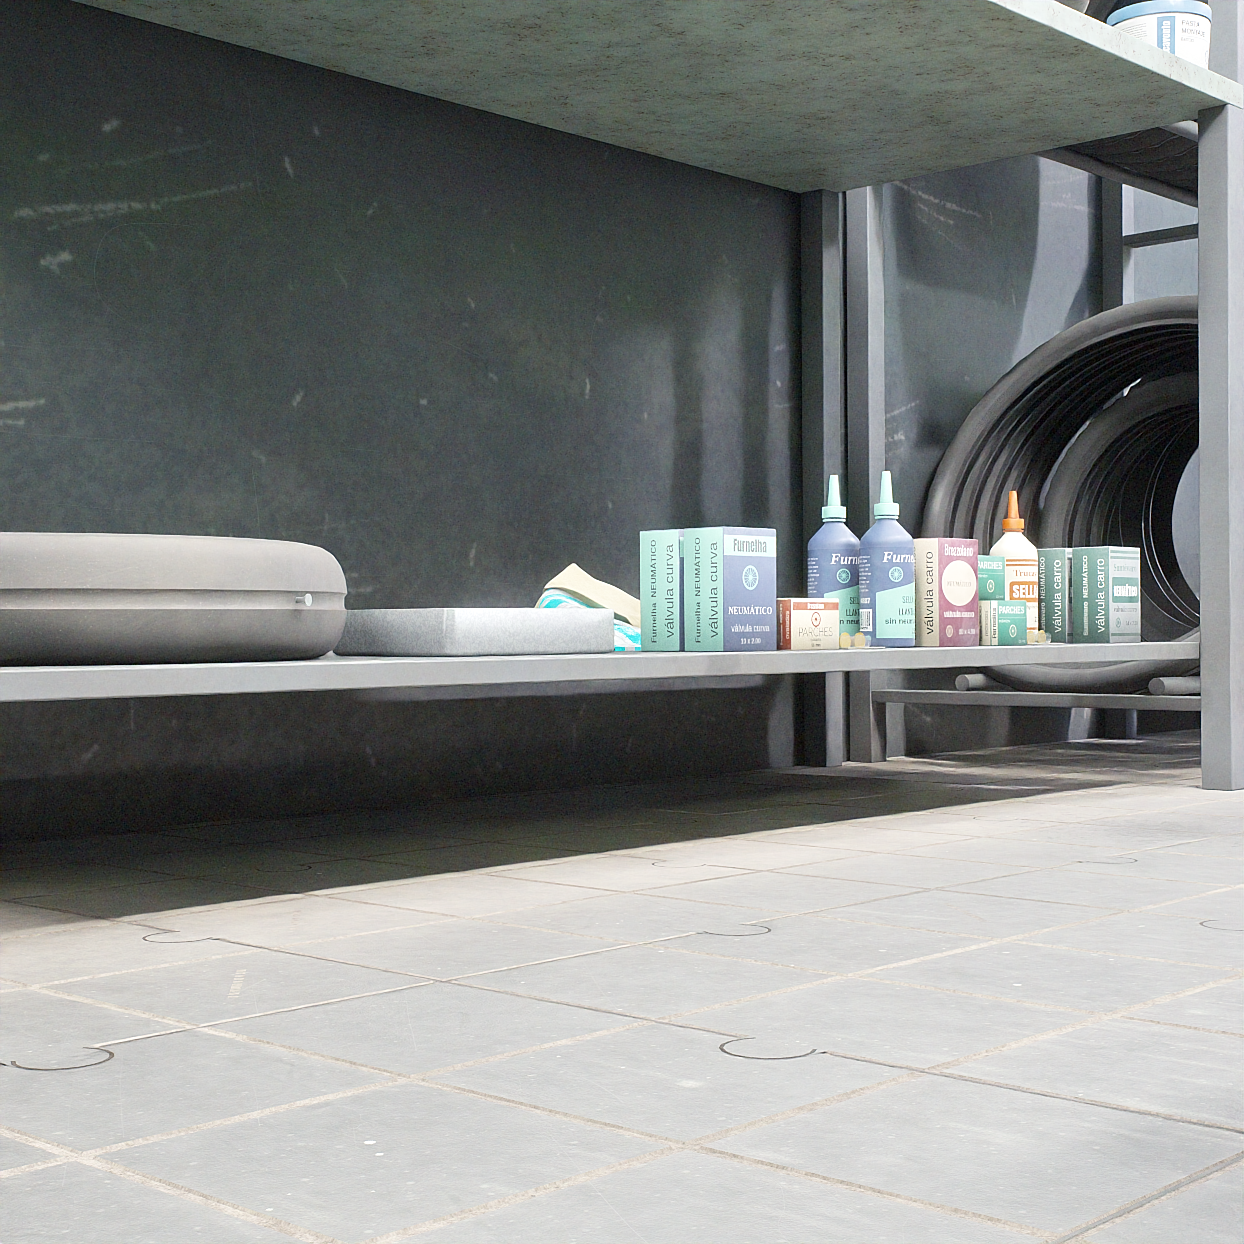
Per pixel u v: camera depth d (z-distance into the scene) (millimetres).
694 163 2561
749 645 1753
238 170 2039
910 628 1944
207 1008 1019
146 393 1955
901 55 2085
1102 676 2586
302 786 2096
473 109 2288
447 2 1898
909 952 1177
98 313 1915
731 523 2636
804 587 2735
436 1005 1022
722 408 2623
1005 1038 932
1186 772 2583
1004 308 3153
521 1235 635
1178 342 2933
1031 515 3097
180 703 1982
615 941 1232
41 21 1872
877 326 2807
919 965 1132
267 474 2064
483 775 2293
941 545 1984
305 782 2099
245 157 2046
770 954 1173
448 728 2253
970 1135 756
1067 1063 878
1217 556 2302
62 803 1882
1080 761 2800
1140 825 1909
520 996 1051
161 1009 1018
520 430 2342
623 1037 939
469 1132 765
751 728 2666
